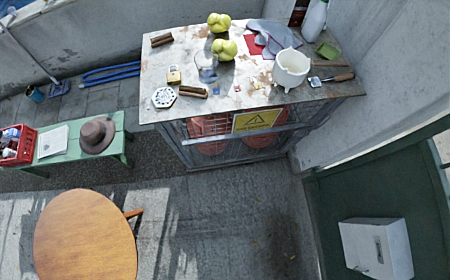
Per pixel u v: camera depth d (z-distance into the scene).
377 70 0.558
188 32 0.739
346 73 0.613
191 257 1.306
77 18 1.349
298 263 1.251
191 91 0.604
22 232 1.351
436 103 0.388
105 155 1.149
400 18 0.408
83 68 1.915
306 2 0.627
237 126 0.831
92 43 1.641
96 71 1.959
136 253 0.914
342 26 0.733
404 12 0.387
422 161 0.466
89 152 1.151
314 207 1.298
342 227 0.816
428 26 0.327
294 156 1.432
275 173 1.516
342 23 0.727
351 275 0.848
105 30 1.546
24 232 1.352
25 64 1.599
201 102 0.613
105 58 1.865
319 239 1.230
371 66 0.582
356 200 0.836
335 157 0.988
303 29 0.700
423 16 0.332
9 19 1.190
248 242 1.333
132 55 1.916
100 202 1.017
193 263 1.289
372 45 0.597
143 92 0.637
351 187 0.873
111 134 1.190
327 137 0.960
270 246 1.313
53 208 1.001
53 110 1.830
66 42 1.538
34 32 1.316
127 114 1.762
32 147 1.161
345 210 0.930
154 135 1.672
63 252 0.904
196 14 1.589
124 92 1.857
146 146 1.638
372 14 0.551
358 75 0.660
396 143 0.554
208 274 1.256
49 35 1.403
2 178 1.551
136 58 1.969
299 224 1.360
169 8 1.485
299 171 1.381
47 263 0.873
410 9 0.364
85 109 1.810
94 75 1.970
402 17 0.399
